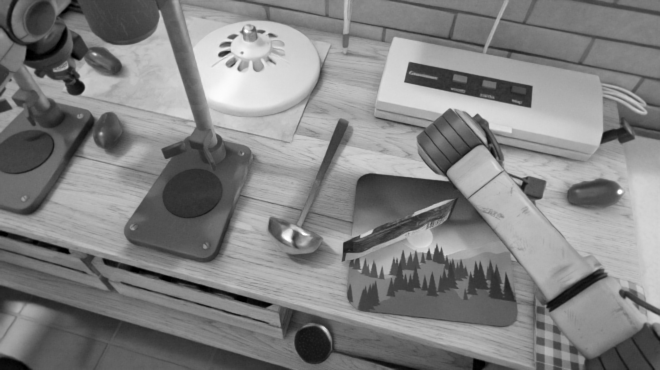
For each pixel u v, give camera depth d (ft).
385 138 2.695
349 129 2.727
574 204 2.468
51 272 4.395
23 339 4.765
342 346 4.183
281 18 3.287
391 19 3.067
